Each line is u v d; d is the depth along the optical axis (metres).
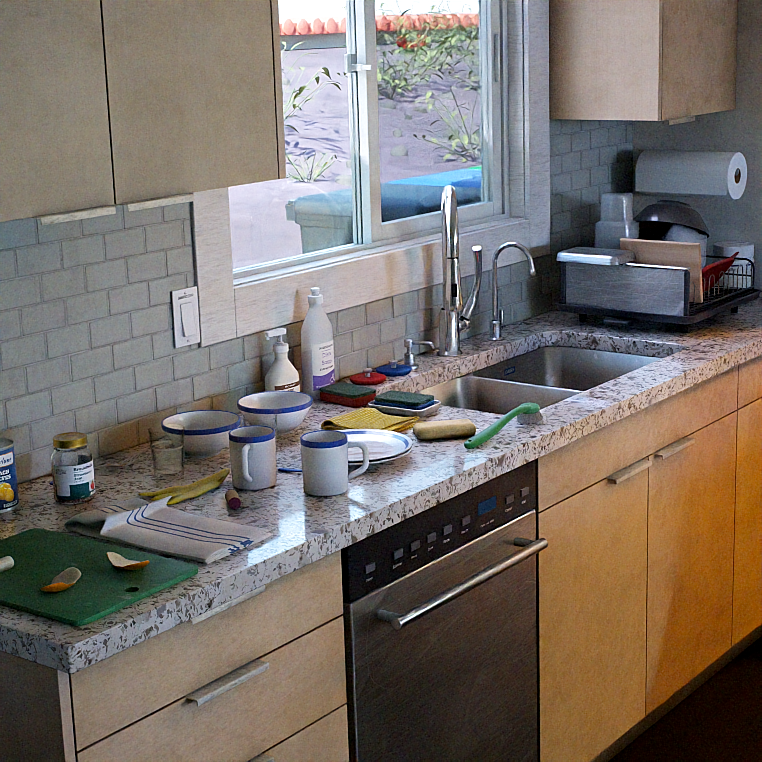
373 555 2.574
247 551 2.339
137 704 2.158
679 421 3.477
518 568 2.968
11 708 2.108
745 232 4.257
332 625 2.506
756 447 3.857
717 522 3.715
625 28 3.828
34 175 2.256
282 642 2.405
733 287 3.998
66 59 2.279
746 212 4.243
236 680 2.292
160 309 2.949
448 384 3.568
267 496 2.607
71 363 2.782
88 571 2.249
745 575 3.897
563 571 3.118
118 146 2.382
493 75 3.895
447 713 2.821
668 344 3.711
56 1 2.251
